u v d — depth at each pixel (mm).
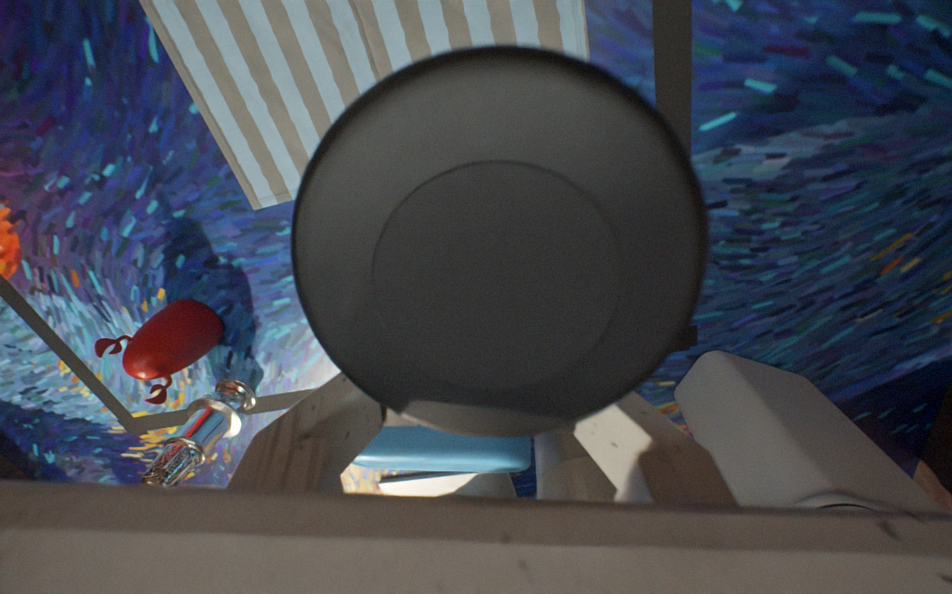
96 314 503
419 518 51
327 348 64
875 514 55
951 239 379
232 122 374
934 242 381
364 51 337
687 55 322
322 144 50
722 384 415
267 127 374
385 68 342
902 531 53
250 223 425
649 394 500
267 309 479
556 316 59
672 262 56
